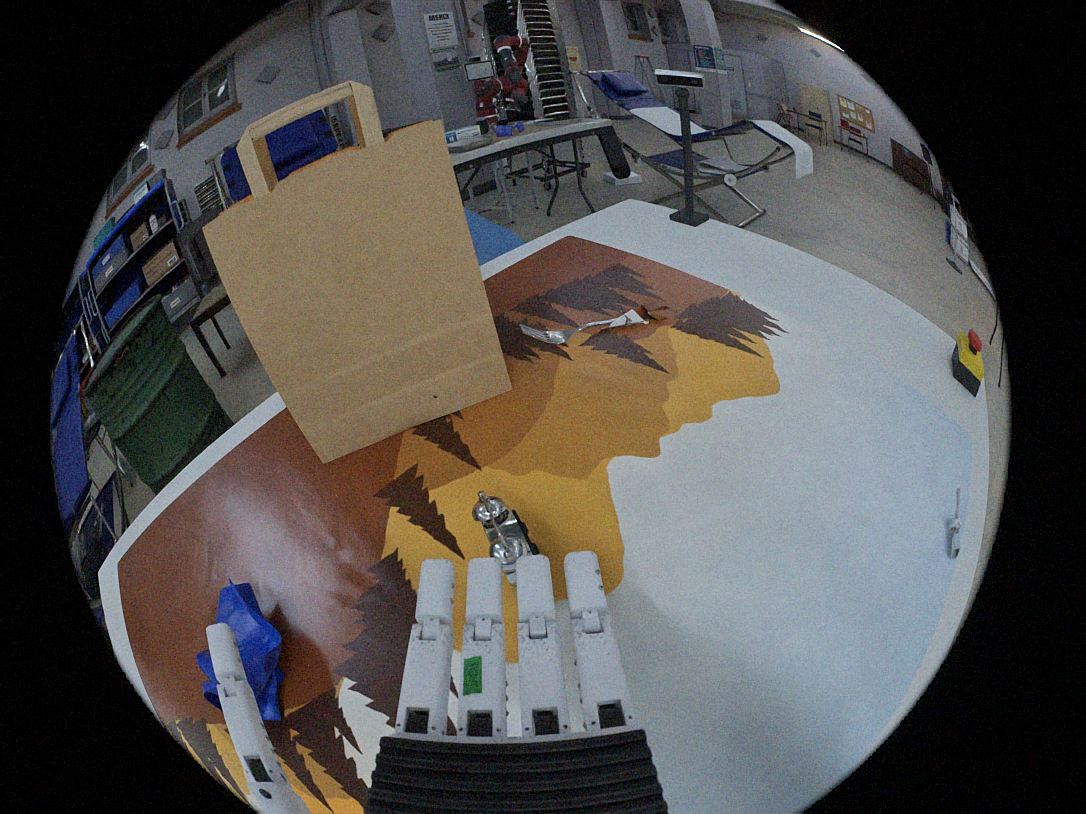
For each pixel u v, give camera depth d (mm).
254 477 423
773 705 193
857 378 380
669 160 2467
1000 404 909
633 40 6500
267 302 305
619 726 93
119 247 1938
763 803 129
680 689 223
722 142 4826
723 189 3011
